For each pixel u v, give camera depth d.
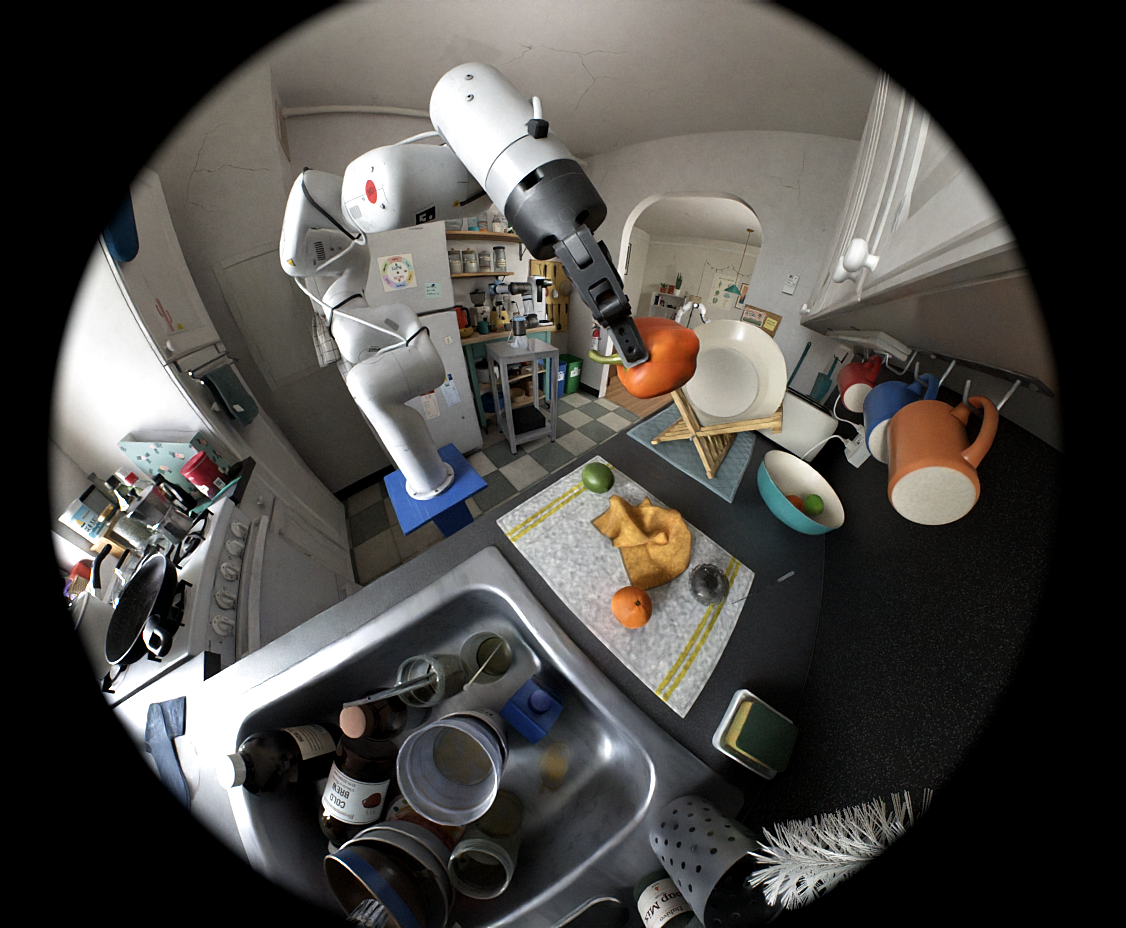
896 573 0.129
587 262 0.109
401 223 0.120
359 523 1.265
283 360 0.719
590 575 0.322
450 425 1.469
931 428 0.058
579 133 0.819
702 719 0.168
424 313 1.001
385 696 0.164
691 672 0.214
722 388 0.393
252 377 0.623
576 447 1.974
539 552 0.347
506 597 0.294
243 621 0.218
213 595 0.175
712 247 2.780
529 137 0.072
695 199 1.540
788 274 0.808
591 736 0.230
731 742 0.128
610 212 1.395
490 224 1.295
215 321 0.357
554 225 0.112
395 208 0.103
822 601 0.250
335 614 0.231
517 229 0.128
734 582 0.304
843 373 0.251
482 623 0.362
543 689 0.256
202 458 0.264
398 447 0.367
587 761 0.200
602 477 0.402
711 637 0.245
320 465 1.149
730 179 0.692
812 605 0.252
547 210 0.105
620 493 0.445
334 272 0.238
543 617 0.275
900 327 0.087
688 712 0.178
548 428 1.916
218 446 0.354
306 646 0.182
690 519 0.406
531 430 1.878
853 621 0.160
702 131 0.551
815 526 0.295
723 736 0.144
